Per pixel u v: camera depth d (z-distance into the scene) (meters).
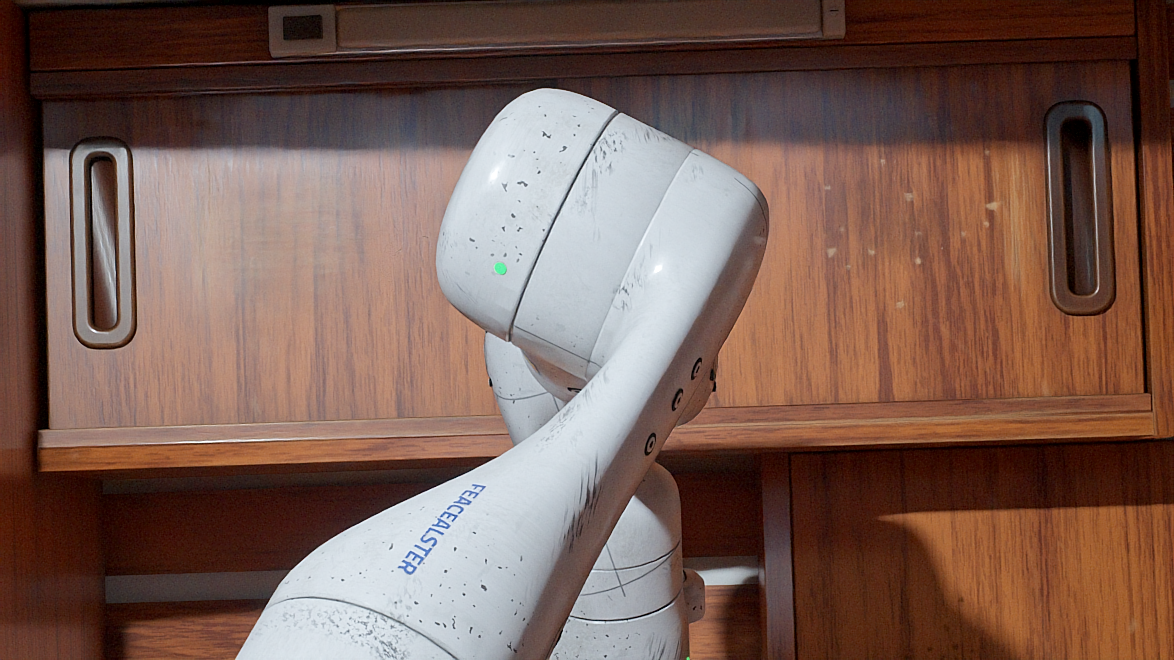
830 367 1.712
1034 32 1.715
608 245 1.138
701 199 1.147
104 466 1.703
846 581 1.801
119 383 1.727
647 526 1.502
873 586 1.801
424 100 1.735
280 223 1.732
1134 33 1.717
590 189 1.142
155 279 1.730
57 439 1.705
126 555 1.942
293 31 1.697
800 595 1.801
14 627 1.633
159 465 1.703
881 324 1.713
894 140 1.718
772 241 1.715
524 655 1.065
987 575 1.801
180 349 1.728
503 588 1.060
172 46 1.715
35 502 1.706
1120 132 1.719
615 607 1.512
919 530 1.803
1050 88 1.720
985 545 1.802
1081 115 1.713
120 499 1.945
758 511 1.842
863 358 1.712
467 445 1.704
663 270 1.135
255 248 1.731
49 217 1.732
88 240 1.728
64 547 1.796
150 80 1.715
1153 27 1.716
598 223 1.139
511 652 1.059
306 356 1.728
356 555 1.057
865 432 1.704
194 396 1.727
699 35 1.702
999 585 1.801
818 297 1.714
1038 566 1.802
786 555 1.803
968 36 1.715
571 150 1.147
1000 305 1.714
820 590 1.801
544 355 1.173
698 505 1.882
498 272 1.148
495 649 1.053
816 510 1.803
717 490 1.880
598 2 1.701
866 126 1.719
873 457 1.805
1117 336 1.713
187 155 1.734
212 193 1.732
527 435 1.476
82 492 1.866
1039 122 1.719
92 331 1.724
